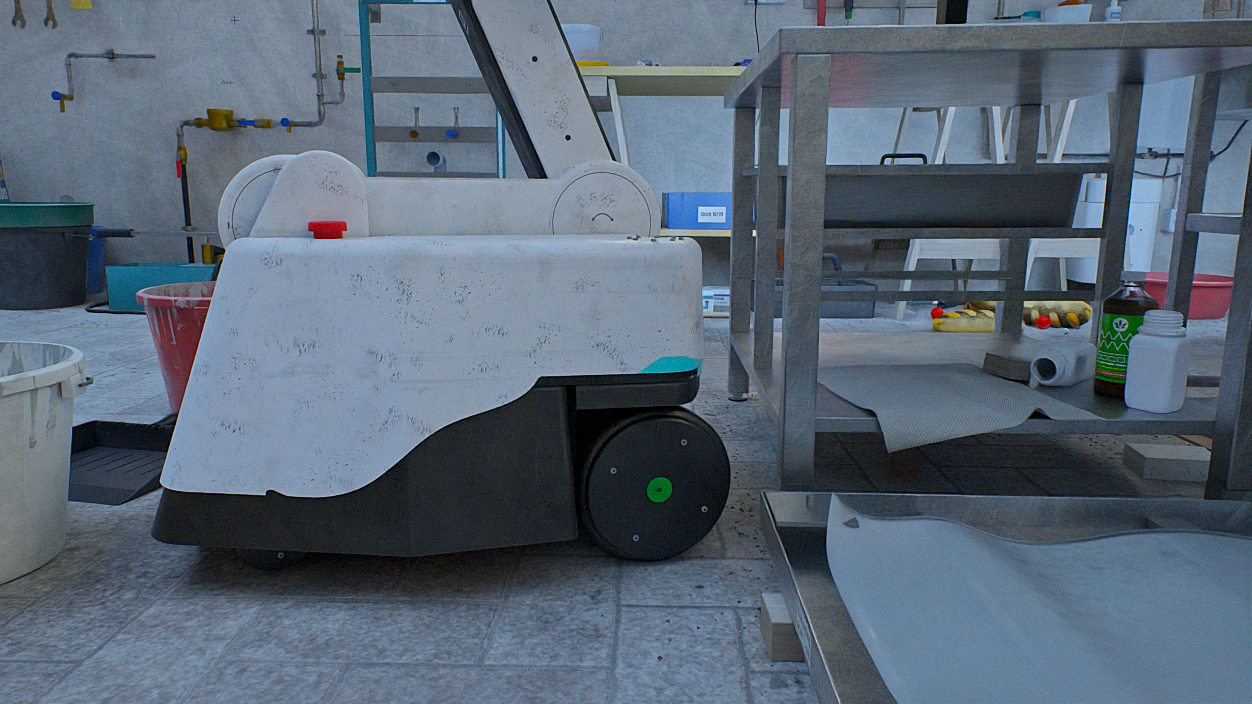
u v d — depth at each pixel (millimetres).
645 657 824
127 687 775
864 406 1166
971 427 1099
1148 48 989
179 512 929
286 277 918
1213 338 2579
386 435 899
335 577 987
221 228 971
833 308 2915
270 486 912
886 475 1344
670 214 2912
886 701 683
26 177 3556
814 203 1030
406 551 899
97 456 1407
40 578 986
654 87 3059
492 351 914
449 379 907
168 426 1422
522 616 900
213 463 920
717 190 3485
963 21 1206
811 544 978
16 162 3546
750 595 949
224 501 923
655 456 988
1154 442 1531
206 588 961
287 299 917
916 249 2853
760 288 1397
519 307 916
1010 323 1749
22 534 977
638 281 929
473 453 916
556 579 984
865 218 1415
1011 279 1717
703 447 1002
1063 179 1391
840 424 1120
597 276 924
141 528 1126
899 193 1403
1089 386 1288
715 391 1883
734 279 1749
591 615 903
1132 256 3260
